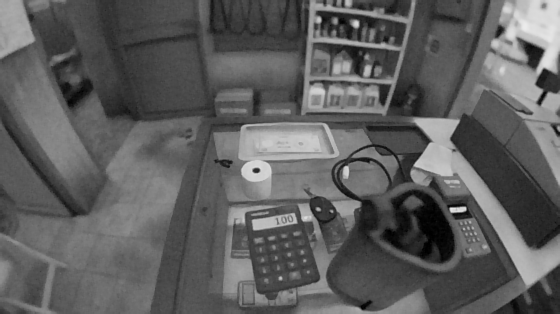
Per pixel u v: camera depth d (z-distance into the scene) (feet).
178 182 5.539
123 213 4.697
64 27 16.093
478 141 1.509
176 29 5.750
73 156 4.189
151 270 3.727
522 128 1.062
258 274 0.987
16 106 2.481
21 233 3.743
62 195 3.989
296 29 6.614
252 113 7.487
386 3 6.003
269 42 6.884
